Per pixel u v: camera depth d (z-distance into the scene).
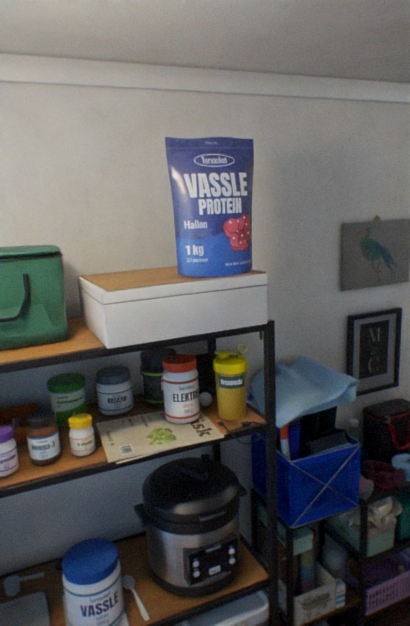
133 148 1.355
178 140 1.057
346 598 1.707
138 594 1.312
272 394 1.222
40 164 1.266
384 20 1.071
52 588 1.348
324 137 1.598
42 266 1.040
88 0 0.899
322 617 1.640
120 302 1.008
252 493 1.709
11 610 1.257
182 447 1.146
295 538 1.549
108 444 1.145
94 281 1.116
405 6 0.998
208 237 1.073
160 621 1.224
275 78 1.472
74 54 1.200
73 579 1.155
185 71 1.358
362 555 1.662
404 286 1.863
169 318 1.058
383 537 1.702
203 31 1.085
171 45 1.168
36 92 1.232
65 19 0.982
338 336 1.777
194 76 1.373
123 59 1.257
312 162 1.597
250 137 1.492
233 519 1.305
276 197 1.567
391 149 1.718
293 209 1.601
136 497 1.561
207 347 1.565
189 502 1.244
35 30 1.032
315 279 1.688
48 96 1.245
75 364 1.401
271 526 1.301
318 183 1.621
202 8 0.960
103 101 1.300
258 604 1.361
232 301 1.113
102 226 1.360
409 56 1.352
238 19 1.025
